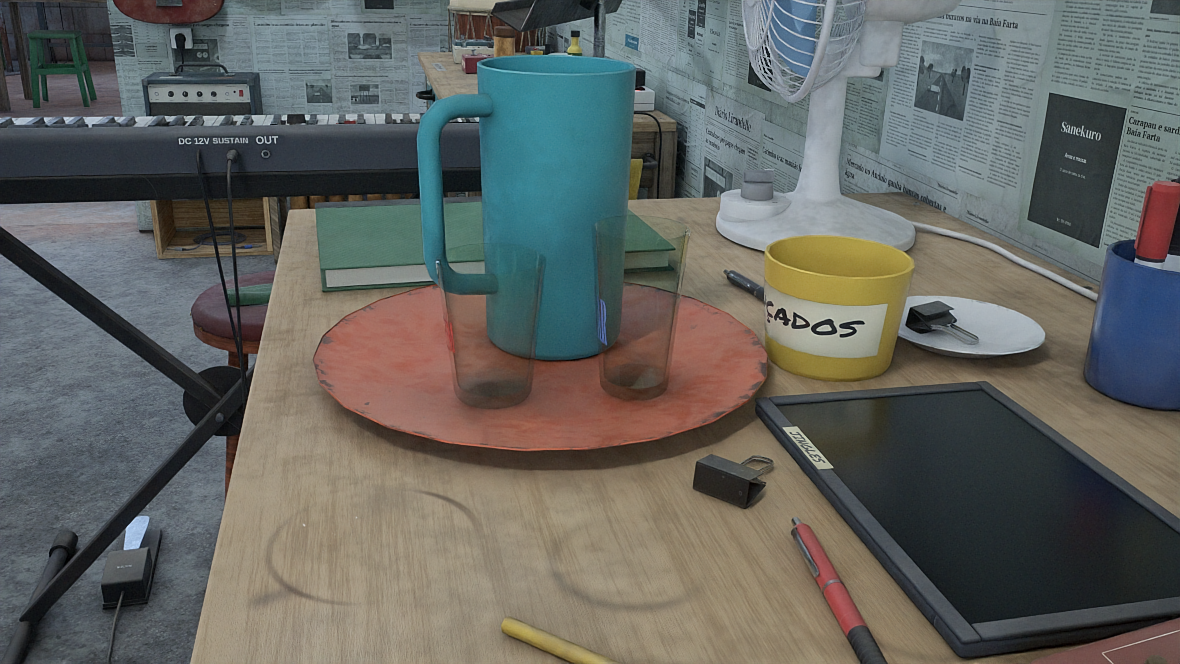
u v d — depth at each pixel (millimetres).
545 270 662
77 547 1869
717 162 1831
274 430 592
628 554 483
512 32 1898
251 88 3398
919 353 730
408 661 408
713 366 675
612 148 648
